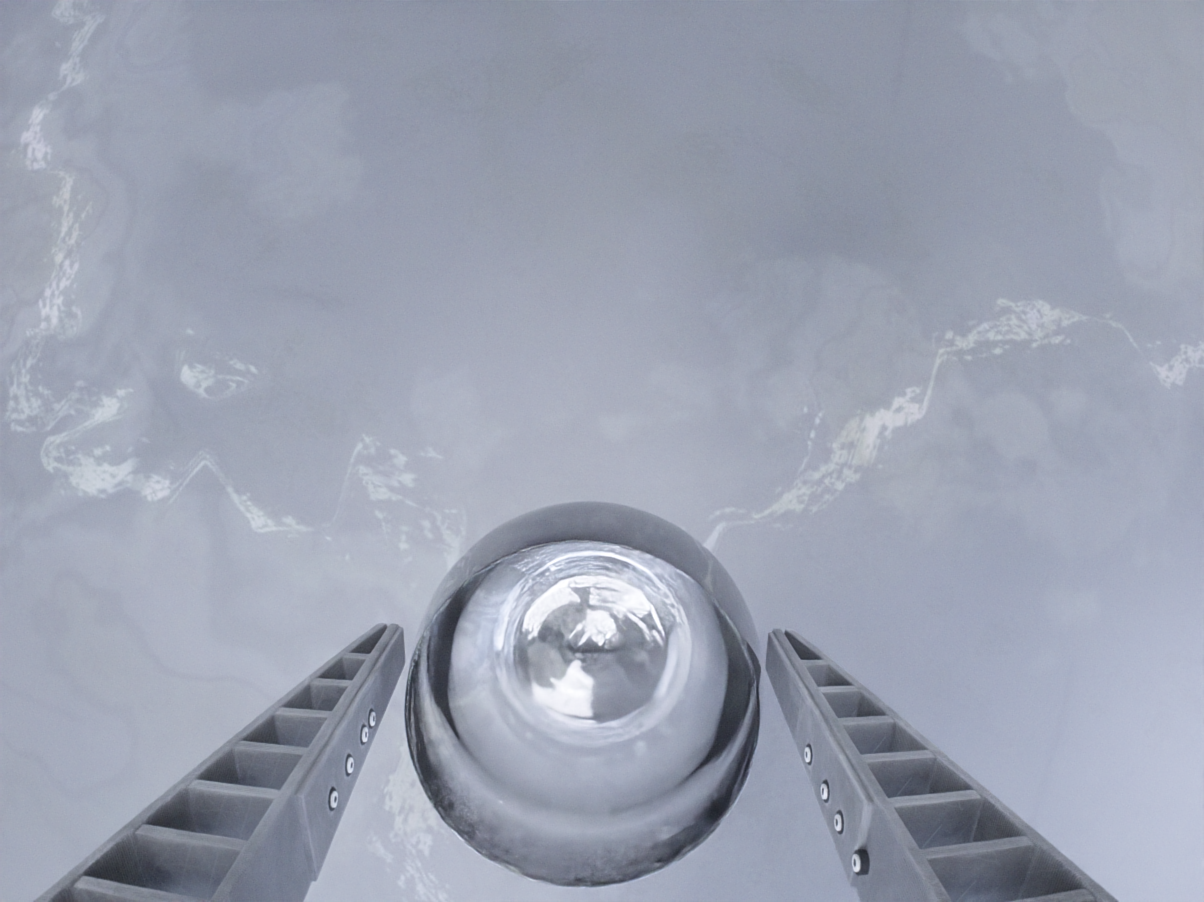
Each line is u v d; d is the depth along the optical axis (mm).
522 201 256
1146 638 235
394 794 228
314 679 127
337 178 257
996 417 246
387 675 141
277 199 256
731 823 228
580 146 259
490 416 245
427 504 241
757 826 227
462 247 253
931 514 241
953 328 250
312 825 97
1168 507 242
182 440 244
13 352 248
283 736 115
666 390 247
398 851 226
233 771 102
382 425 245
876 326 250
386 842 226
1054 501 242
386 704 140
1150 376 249
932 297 252
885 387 247
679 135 260
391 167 258
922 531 241
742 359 248
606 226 255
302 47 265
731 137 260
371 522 240
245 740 106
